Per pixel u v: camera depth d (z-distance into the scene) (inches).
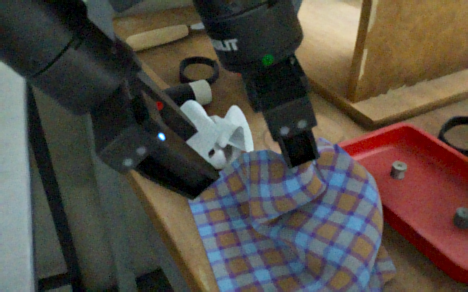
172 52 29.15
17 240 16.25
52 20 9.66
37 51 9.75
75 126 37.70
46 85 10.43
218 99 24.27
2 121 22.65
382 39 21.53
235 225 16.57
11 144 21.06
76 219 42.48
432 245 14.78
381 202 16.40
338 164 15.20
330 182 15.31
